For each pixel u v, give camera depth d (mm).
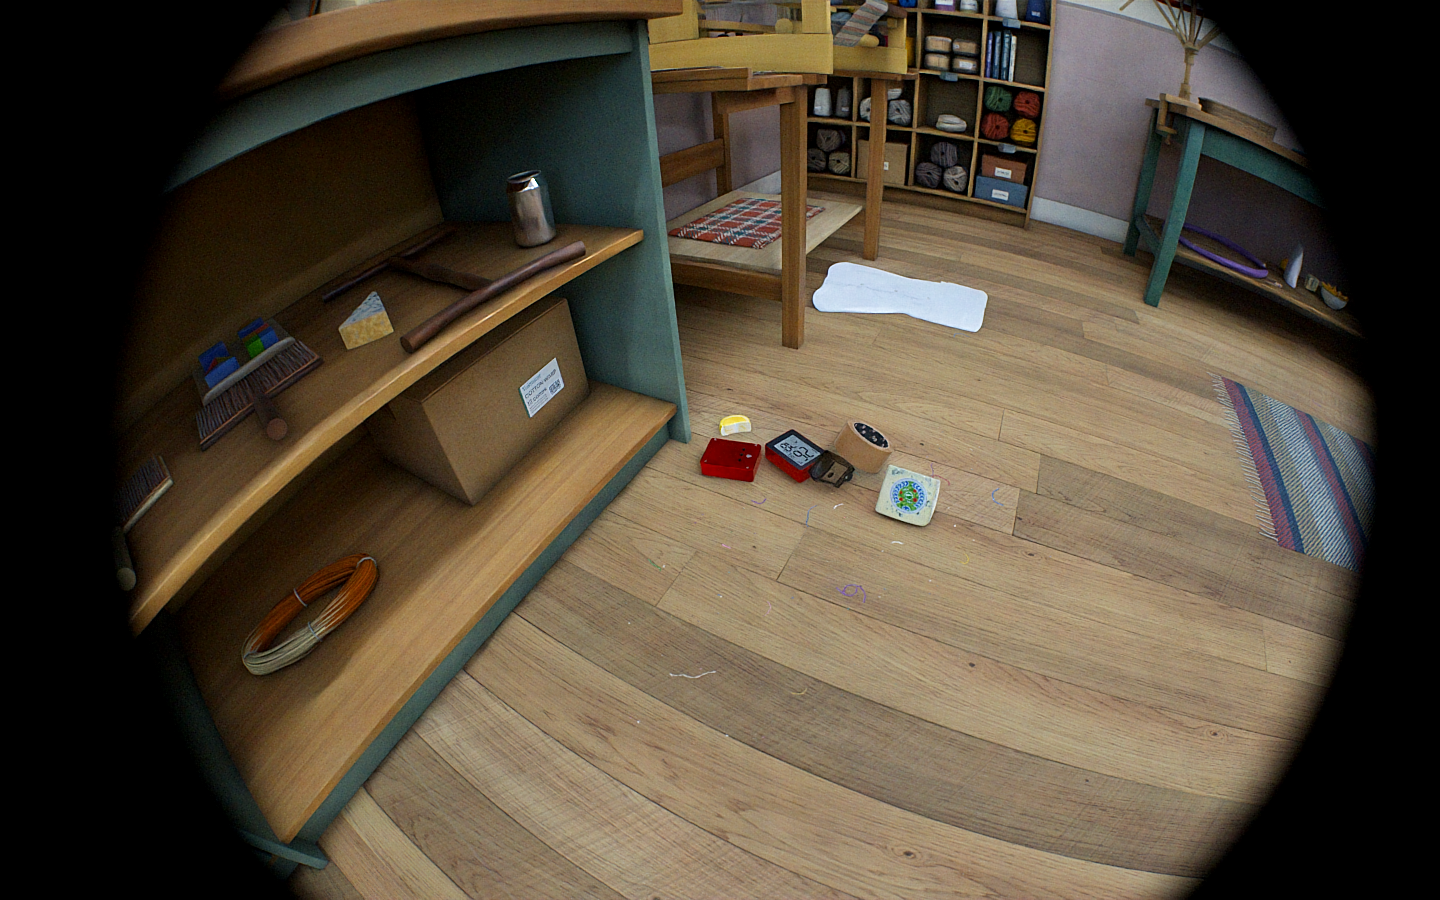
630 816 536
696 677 683
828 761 585
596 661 705
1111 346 1315
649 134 665
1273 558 709
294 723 494
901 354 1281
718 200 1735
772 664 696
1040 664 653
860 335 1358
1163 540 789
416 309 618
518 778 566
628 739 616
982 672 657
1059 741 560
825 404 1135
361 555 686
